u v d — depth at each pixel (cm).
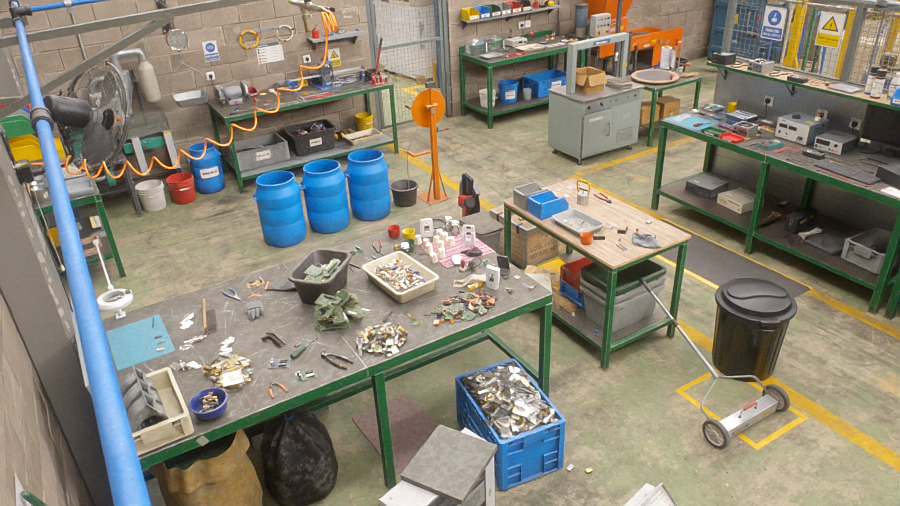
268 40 758.1
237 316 372.3
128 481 53.7
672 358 459.6
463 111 925.0
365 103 850.9
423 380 451.9
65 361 328.2
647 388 434.7
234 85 758.6
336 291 383.3
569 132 752.2
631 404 422.7
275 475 347.7
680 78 794.1
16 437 237.8
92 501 367.8
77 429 345.5
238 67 753.0
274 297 387.4
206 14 714.1
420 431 410.2
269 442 354.7
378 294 385.0
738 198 597.2
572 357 465.5
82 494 342.9
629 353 466.4
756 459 379.6
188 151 761.5
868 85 508.3
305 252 613.6
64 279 591.7
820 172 496.8
